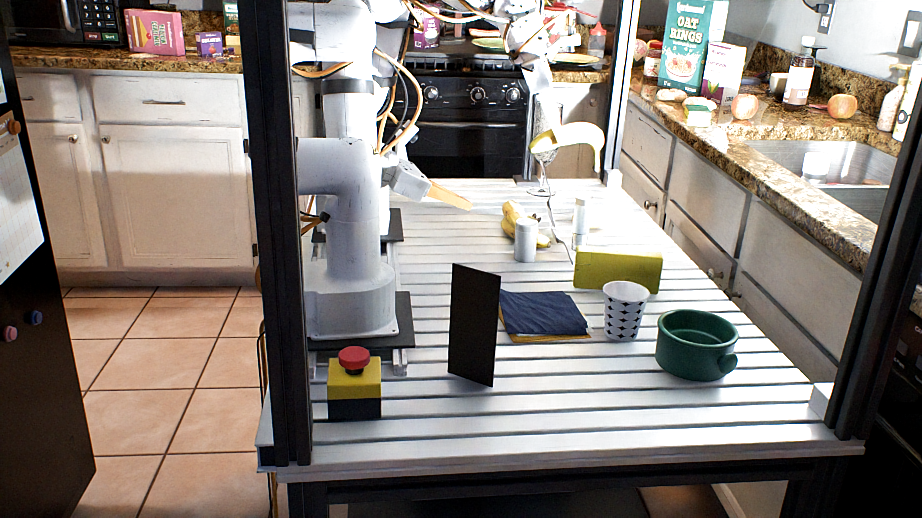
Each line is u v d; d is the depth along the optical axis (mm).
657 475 965
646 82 2534
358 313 1087
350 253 1070
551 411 1002
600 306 1283
